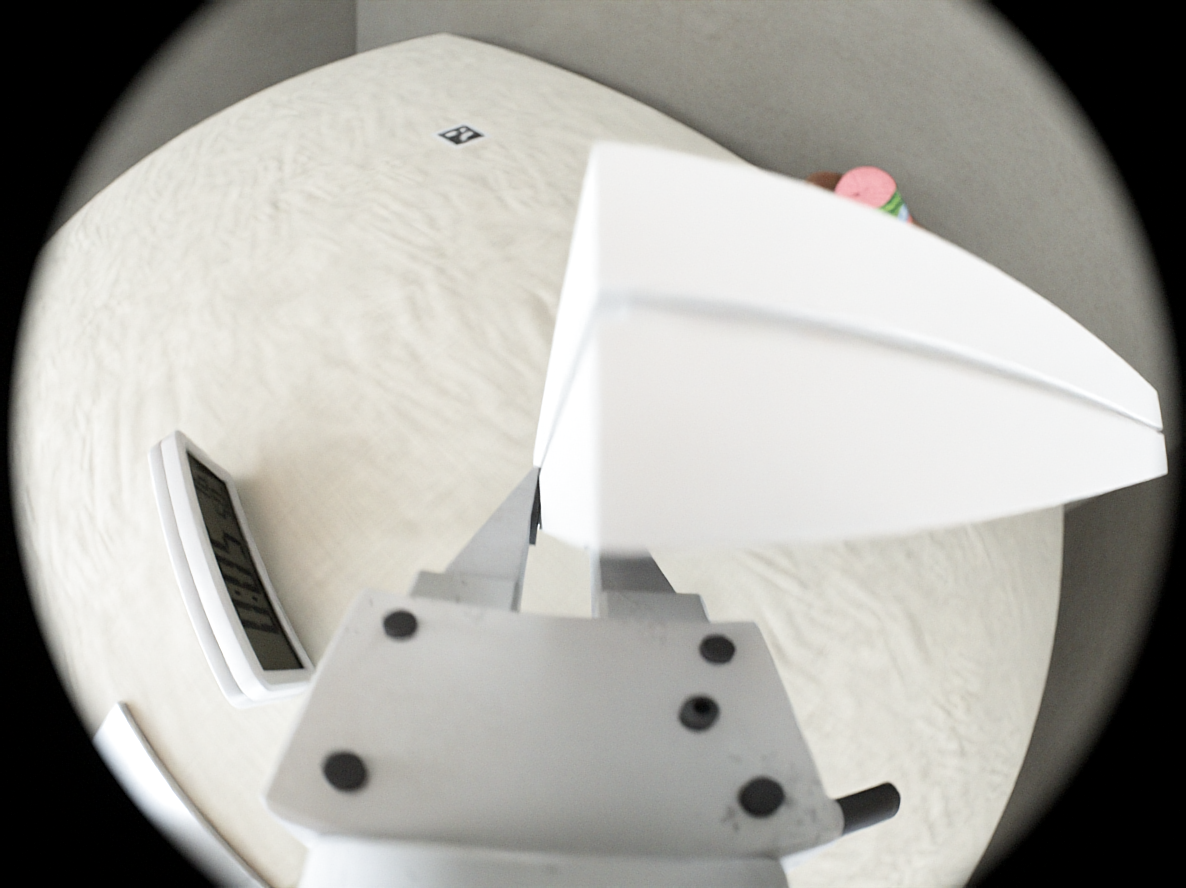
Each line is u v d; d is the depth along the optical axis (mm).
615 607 88
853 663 300
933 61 342
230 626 152
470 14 727
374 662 56
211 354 290
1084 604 409
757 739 52
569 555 296
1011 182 382
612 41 643
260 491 259
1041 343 52
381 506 280
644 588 99
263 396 289
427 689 54
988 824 227
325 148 439
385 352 330
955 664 317
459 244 397
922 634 325
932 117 413
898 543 362
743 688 61
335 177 414
